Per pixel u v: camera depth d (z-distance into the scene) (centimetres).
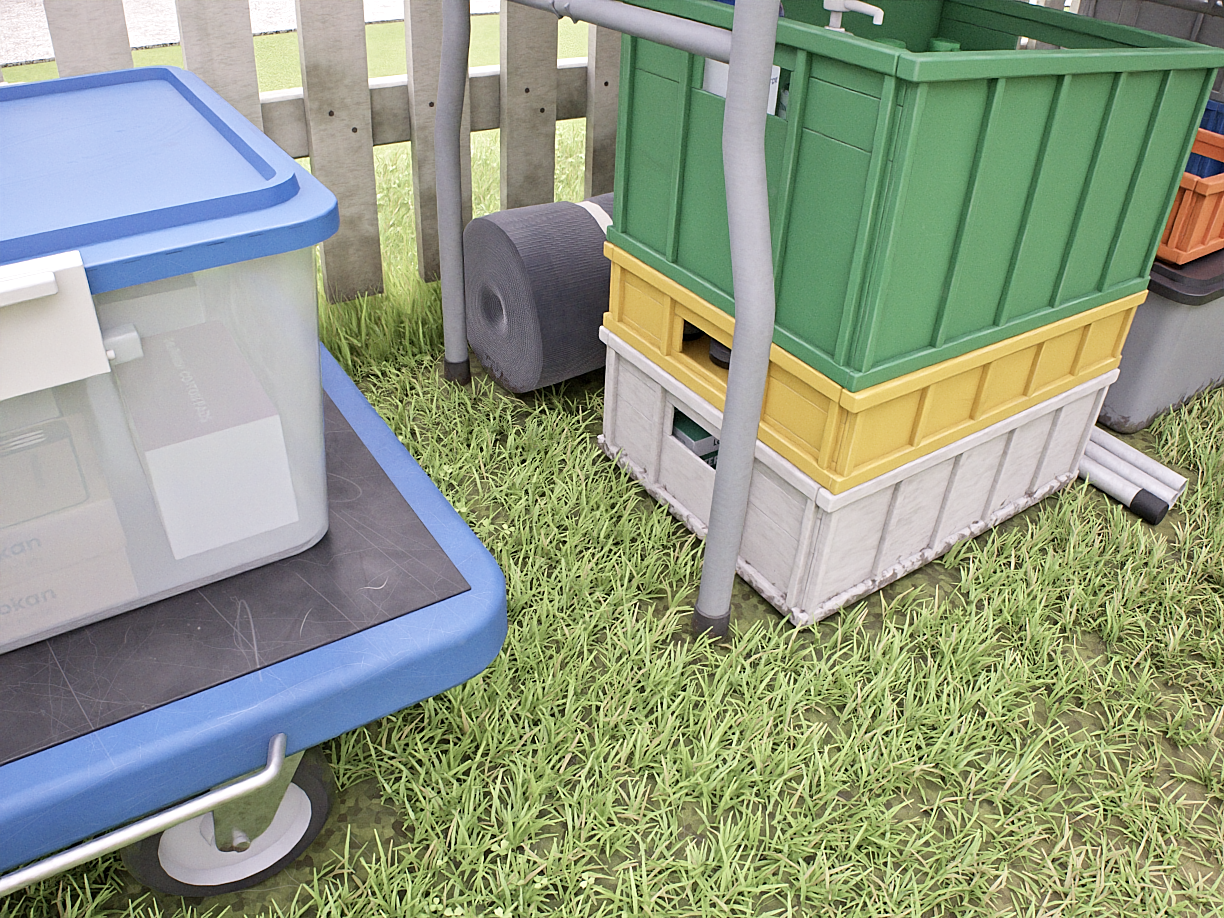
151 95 55.5
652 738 62.6
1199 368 100.9
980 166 54.6
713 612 68.8
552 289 89.6
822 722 64.7
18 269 31.7
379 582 47.2
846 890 53.8
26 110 52.6
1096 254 69.9
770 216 61.3
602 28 106.1
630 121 71.3
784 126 57.6
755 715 63.0
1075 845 56.4
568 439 93.2
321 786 50.2
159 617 44.1
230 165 43.2
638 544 80.2
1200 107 67.4
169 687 40.5
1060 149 59.6
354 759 60.2
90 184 40.7
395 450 57.3
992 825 57.7
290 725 41.5
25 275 31.3
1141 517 86.6
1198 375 102.1
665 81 66.3
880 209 53.1
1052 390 76.0
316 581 46.9
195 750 38.9
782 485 68.8
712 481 76.6
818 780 60.6
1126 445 93.4
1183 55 61.4
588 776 60.2
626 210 75.6
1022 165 58.0
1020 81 53.5
